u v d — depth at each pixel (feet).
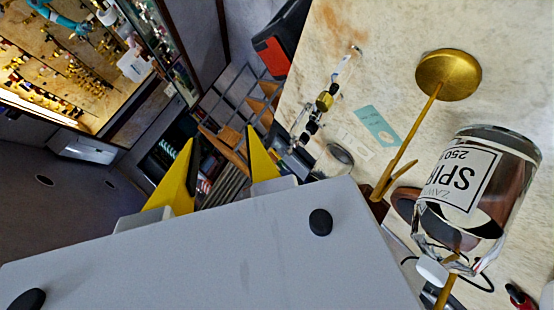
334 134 1.529
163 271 0.179
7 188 7.955
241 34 8.477
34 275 0.192
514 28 0.558
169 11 6.057
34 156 10.509
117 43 11.436
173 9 6.135
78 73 10.701
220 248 0.185
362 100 1.084
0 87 8.673
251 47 8.618
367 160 1.459
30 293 0.176
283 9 4.998
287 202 0.208
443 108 0.823
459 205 0.676
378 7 0.728
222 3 7.843
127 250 0.196
